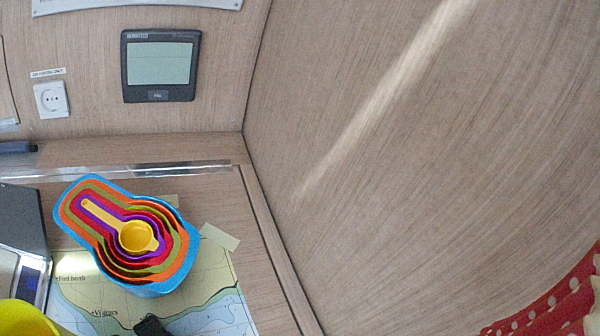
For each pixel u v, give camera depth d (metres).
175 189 0.281
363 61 0.149
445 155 0.104
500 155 0.079
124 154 0.288
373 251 0.150
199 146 0.353
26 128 0.202
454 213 0.100
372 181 0.150
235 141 0.389
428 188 0.113
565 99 0.051
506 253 0.074
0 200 0.103
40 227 0.128
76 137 0.270
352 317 0.168
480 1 0.074
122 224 0.173
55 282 0.130
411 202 0.123
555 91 0.054
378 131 0.143
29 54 0.150
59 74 0.198
